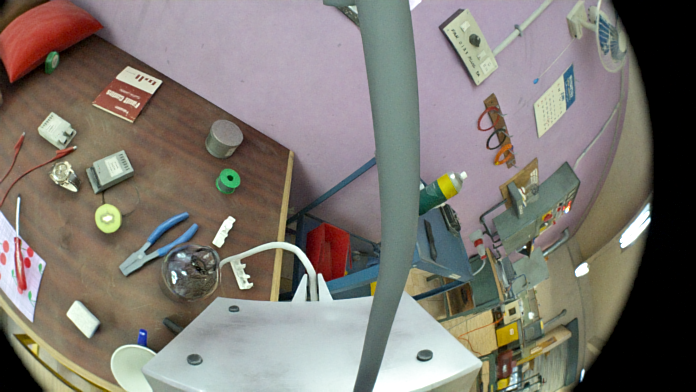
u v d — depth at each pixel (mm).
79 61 349
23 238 112
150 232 348
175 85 604
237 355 57
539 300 2610
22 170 150
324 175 925
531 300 2854
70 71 316
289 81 638
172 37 513
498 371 1117
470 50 462
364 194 1007
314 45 555
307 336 73
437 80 594
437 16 448
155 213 377
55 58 246
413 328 67
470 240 1315
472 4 389
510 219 1065
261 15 492
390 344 60
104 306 200
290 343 68
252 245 496
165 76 591
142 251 308
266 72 618
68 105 295
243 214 531
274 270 491
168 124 515
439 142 770
